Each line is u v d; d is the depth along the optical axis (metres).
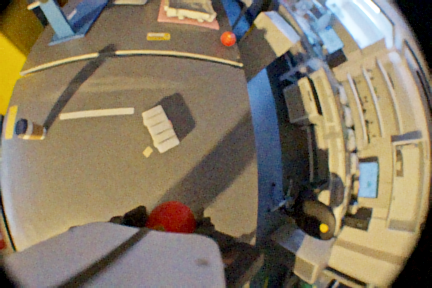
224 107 0.455
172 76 0.412
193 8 0.473
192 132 0.407
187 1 0.470
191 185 0.383
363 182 0.847
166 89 0.399
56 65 0.279
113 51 0.353
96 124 0.316
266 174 1.504
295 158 1.738
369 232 0.609
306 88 1.308
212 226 0.091
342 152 0.932
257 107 1.601
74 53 0.294
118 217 0.092
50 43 0.235
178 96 0.409
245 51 1.262
